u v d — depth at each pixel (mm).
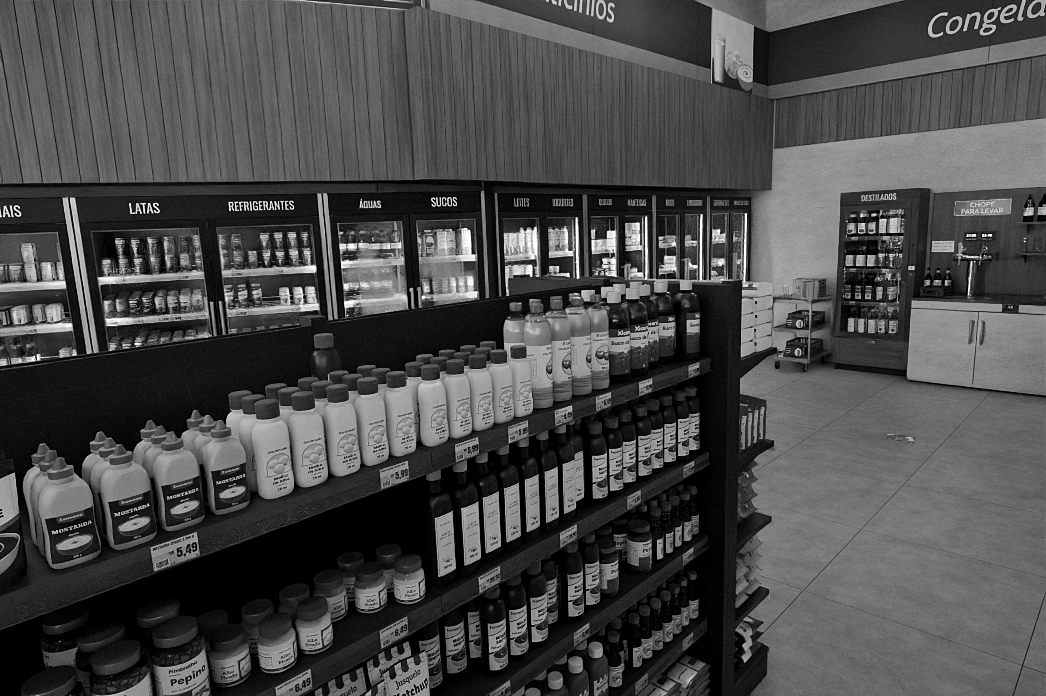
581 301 1696
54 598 886
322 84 4311
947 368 6825
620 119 6021
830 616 3000
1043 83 6449
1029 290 6762
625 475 1916
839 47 7614
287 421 1183
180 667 1033
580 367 1706
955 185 7087
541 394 1602
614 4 5912
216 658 1126
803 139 8073
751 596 2506
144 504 971
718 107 7275
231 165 4179
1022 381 6403
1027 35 6451
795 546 3652
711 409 2180
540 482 1641
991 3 6604
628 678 2020
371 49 4391
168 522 1004
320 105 4323
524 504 1598
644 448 1955
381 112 4475
